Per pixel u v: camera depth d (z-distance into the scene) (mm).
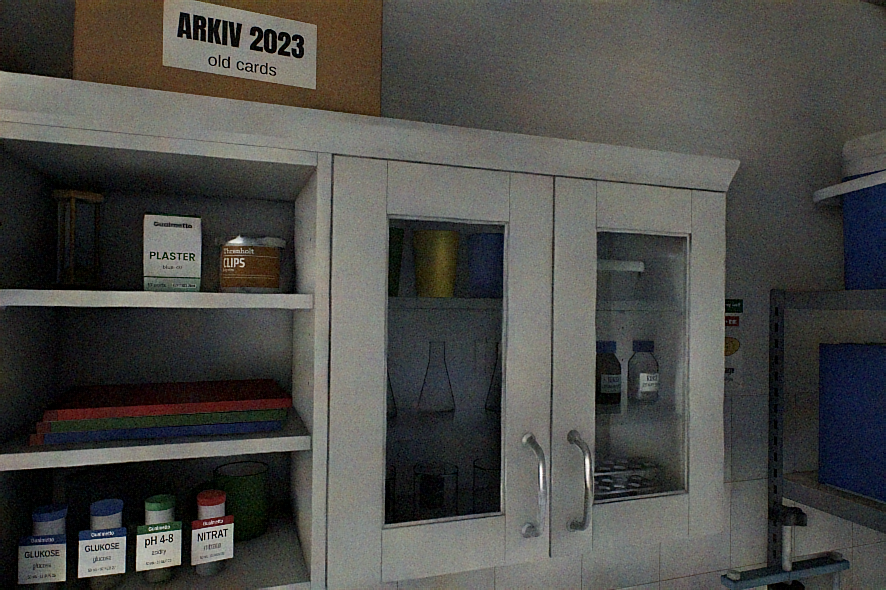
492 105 1155
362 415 749
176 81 690
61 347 881
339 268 740
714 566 1335
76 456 653
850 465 1257
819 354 1328
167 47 686
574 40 1218
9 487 704
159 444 682
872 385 1216
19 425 734
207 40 703
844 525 1473
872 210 1242
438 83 1118
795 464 1419
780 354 1359
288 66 741
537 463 832
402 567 766
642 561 1269
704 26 1332
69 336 884
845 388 1270
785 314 1410
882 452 1194
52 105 628
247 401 752
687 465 926
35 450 648
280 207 988
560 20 1207
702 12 1330
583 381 858
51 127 636
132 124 660
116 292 667
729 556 1349
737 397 1359
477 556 801
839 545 1467
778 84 1406
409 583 1094
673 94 1302
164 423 714
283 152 718
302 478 825
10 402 703
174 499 735
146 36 678
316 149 730
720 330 944
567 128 1212
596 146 839
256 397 771
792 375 1417
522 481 824
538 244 834
